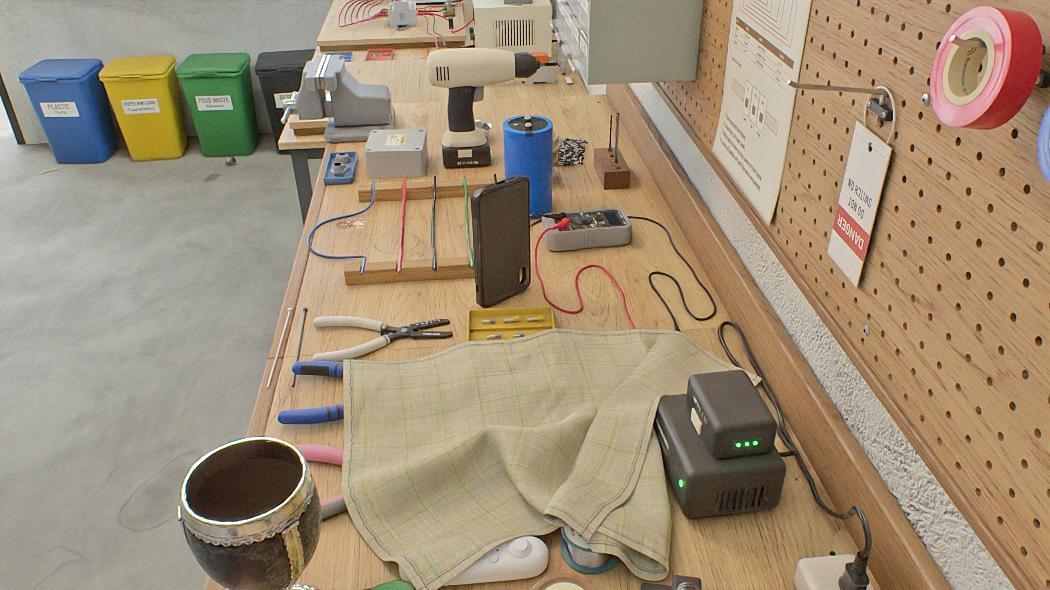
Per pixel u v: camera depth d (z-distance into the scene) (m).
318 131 1.879
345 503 0.772
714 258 1.099
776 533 0.755
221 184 3.514
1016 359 0.504
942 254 0.575
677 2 1.064
